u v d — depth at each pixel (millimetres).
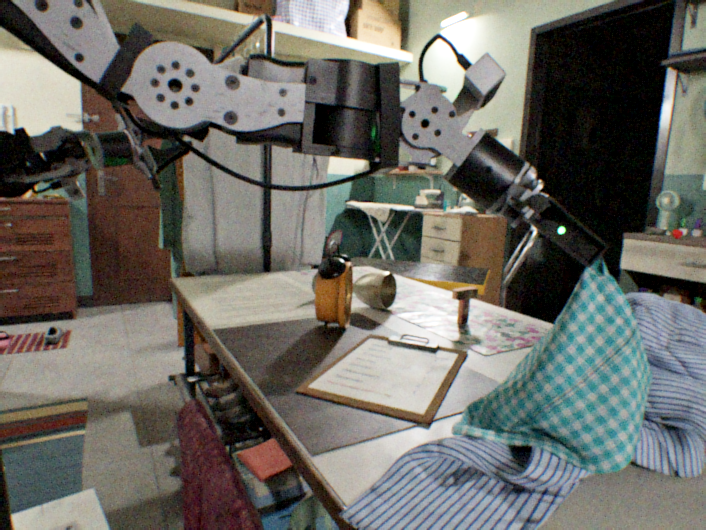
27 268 2919
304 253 1565
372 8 3717
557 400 386
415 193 3989
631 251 2059
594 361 385
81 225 3332
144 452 1619
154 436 1728
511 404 421
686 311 477
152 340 2793
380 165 390
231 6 3581
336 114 358
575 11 2562
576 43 4162
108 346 2653
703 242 1797
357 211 4542
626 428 362
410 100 380
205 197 1372
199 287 1078
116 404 1962
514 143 3014
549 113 4140
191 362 1194
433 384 570
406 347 703
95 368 2330
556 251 3807
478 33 3226
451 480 380
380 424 474
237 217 1445
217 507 481
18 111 3007
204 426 613
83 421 1802
